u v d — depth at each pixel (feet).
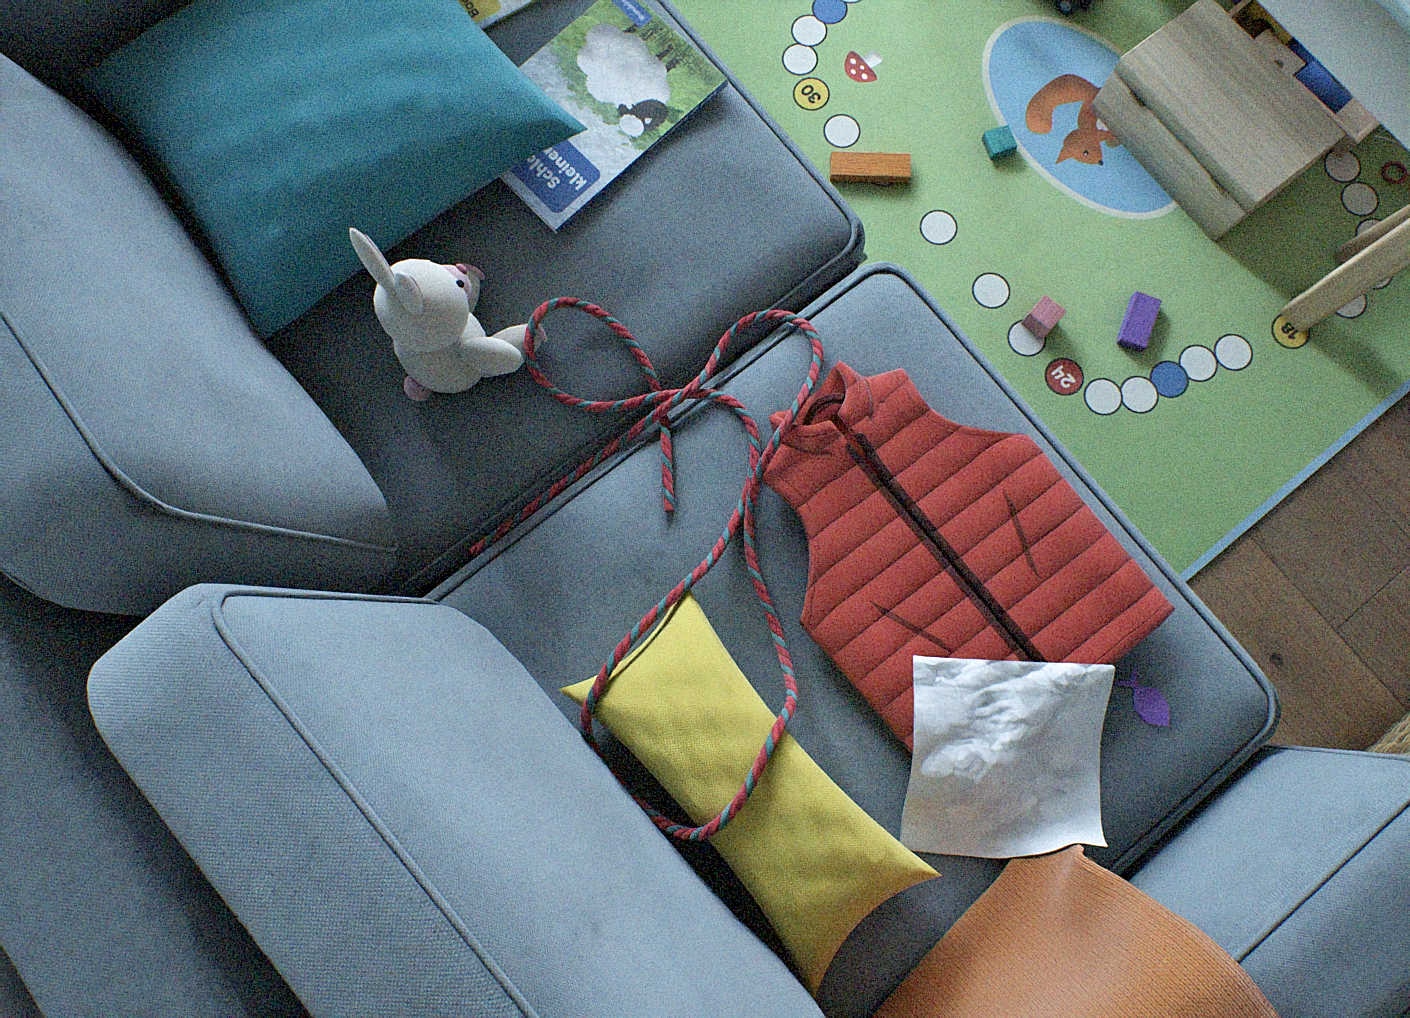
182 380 2.147
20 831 1.787
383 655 2.081
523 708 2.505
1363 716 4.296
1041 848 2.812
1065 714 2.837
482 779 1.968
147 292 2.305
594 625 2.981
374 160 2.921
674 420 3.181
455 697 2.181
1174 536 4.434
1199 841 2.818
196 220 3.077
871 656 2.870
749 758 2.618
